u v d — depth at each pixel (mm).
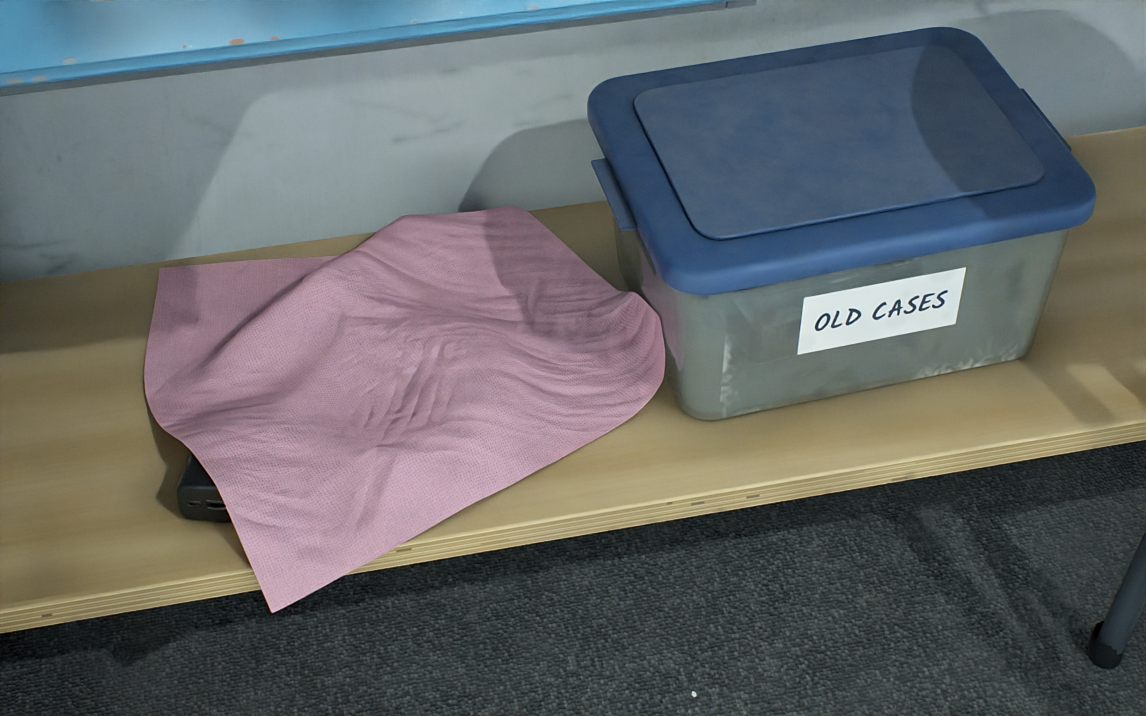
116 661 1400
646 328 1316
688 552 1486
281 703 1369
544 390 1291
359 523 1195
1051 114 1596
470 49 1436
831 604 1443
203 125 1421
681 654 1405
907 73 1351
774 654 1404
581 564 1476
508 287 1391
